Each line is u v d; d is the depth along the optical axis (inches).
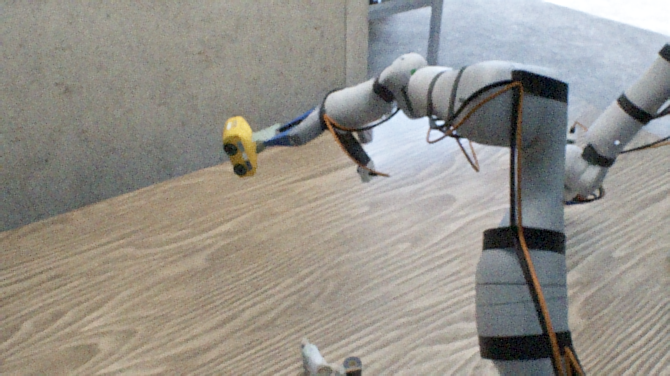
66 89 57.89
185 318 46.50
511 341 21.40
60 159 61.19
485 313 22.33
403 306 47.60
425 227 56.09
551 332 18.01
